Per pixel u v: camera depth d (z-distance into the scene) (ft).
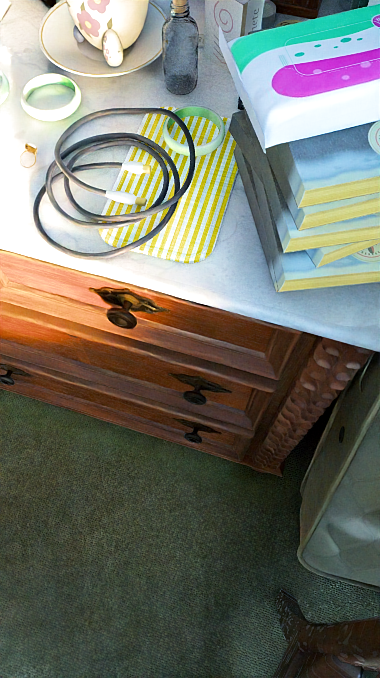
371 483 2.575
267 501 3.821
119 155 1.795
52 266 1.845
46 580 3.597
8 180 1.745
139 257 1.606
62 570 3.624
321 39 1.216
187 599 3.541
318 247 1.365
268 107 1.164
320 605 3.525
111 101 1.912
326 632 2.050
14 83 1.954
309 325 1.509
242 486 3.869
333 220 1.306
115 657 3.398
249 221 1.666
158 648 3.418
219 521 3.761
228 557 3.655
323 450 3.148
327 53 1.197
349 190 1.233
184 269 1.585
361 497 2.672
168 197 1.695
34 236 1.642
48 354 2.999
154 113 1.838
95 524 3.755
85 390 3.506
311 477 3.335
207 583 3.583
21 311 2.445
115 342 2.372
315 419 2.494
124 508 3.803
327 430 3.183
